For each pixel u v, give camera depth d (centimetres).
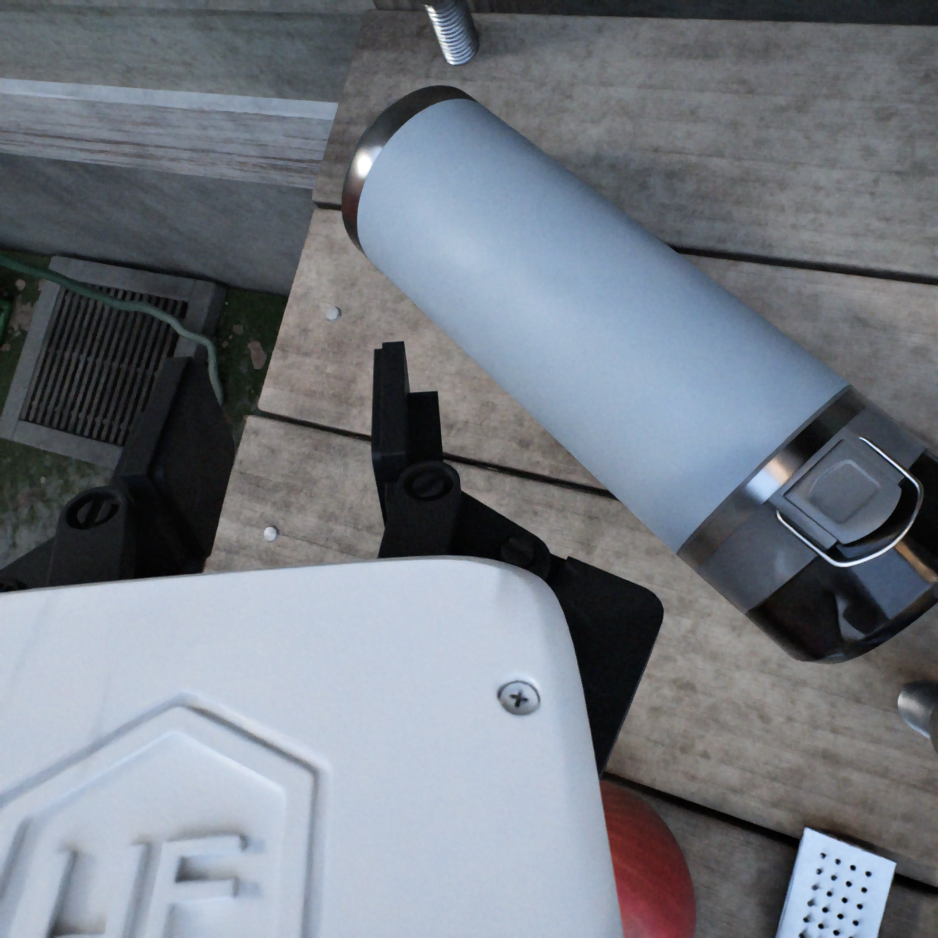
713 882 26.0
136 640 8.6
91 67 69.3
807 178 28.9
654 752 27.2
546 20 33.1
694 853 26.3
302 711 7.9
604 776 27.9
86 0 58.0
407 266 25.7
